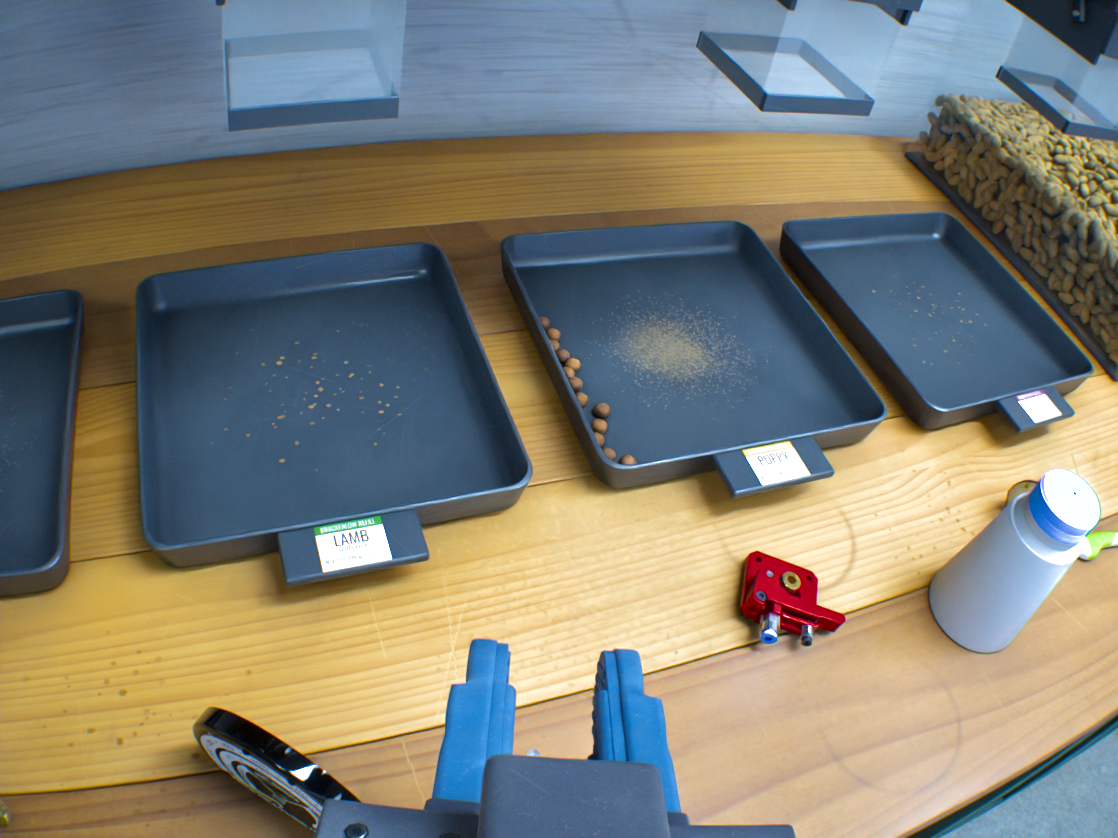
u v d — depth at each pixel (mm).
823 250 686
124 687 356
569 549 454
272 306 536
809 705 411
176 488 431
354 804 157
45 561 385
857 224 693
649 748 197
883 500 514
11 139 561
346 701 375
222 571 408
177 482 433
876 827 369
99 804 315
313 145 679
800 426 540
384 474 462
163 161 636
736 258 653
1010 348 644
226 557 404
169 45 566
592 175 710
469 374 518
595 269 615
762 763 386
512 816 132
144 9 536
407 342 533
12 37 501
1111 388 644
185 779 334
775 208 726
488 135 732
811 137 839
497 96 706
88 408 459
